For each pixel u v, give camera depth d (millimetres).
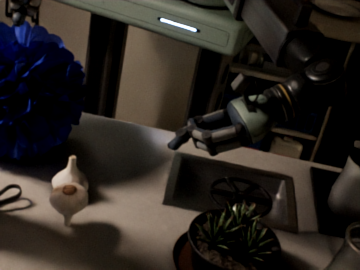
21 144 991
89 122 1227
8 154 1062
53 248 890
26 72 960
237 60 2346
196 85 1732
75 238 917
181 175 1192
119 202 1015
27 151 1050
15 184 964
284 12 1032
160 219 996
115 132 1211
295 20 995
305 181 1184
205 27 1353
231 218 876
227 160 1198
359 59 2185
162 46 2247
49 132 1015
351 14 2271
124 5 1404
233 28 1332
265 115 890
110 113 1972
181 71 2289
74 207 889
